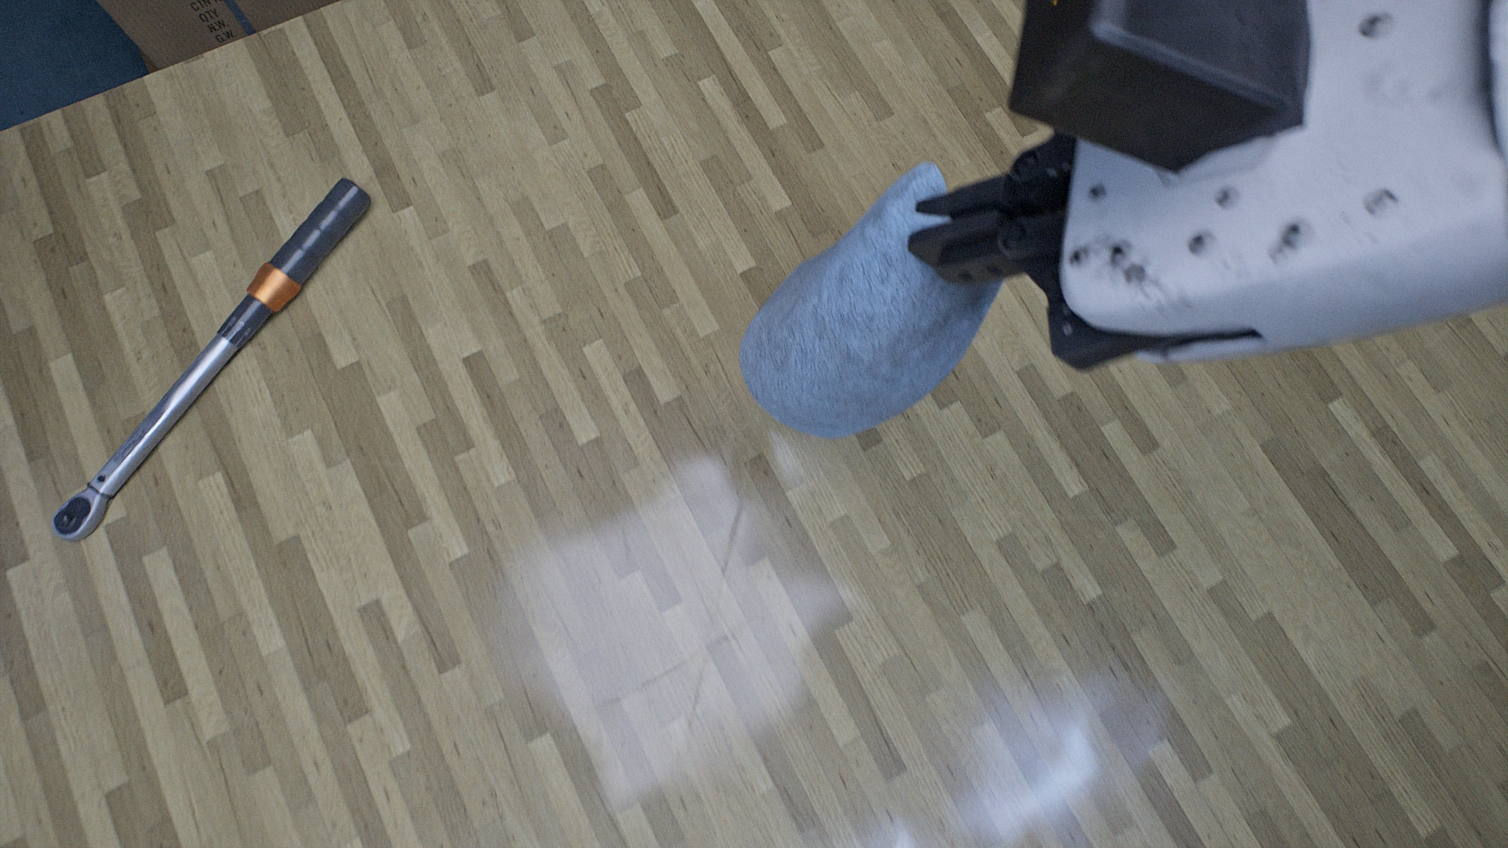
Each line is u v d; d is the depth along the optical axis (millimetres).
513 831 533
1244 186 210
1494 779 563
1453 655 584
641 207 654
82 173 645
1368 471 618
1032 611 582
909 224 314
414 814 534
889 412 453
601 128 672
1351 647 583
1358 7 202
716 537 588
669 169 664
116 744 538
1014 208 294
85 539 572
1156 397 627
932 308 362
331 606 566
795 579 582
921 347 389
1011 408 621
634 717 554
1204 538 600
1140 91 172
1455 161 179
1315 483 614
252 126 661
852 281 353
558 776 543
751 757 550
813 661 567
